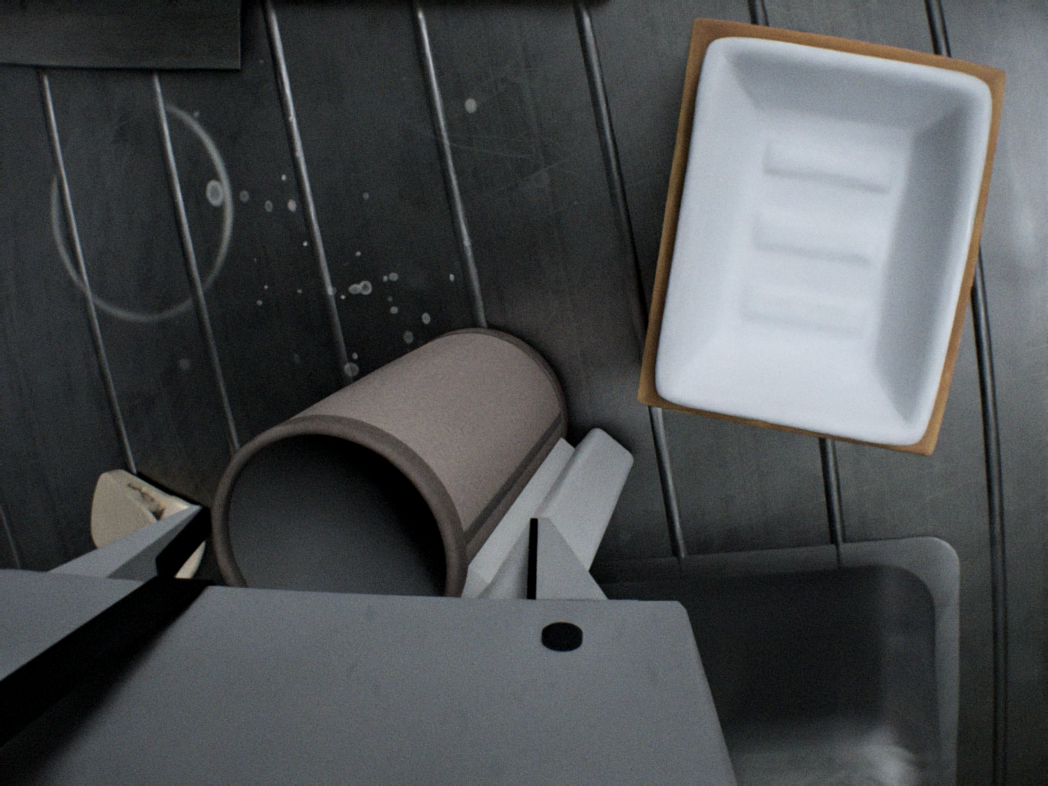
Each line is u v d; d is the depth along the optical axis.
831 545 0.328
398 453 0.211
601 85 0.313
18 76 0.372
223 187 0.358
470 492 0.229
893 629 0.289
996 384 0.301
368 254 0.348
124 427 0.395
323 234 0.351
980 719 0.328
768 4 0.293
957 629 0.322
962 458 0.310
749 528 0.335
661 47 0.306
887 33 0.286
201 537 0.221
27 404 0.408
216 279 0.367
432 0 0.321
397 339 0.353
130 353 0.386
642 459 0.339
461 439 0.239
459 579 0.214
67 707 0.108
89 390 0.396
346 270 0.352
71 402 0.401
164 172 0.363
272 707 0.112
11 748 0.098
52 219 0.382
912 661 0.275
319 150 0.344
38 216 0.384
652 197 0.318
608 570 0.351
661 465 0.337
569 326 0.335
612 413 0.338
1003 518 0.310
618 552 0.350
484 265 0.338
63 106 0.369
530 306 0.337
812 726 0.252
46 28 0.351
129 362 0.387
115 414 0.394
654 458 0.338
